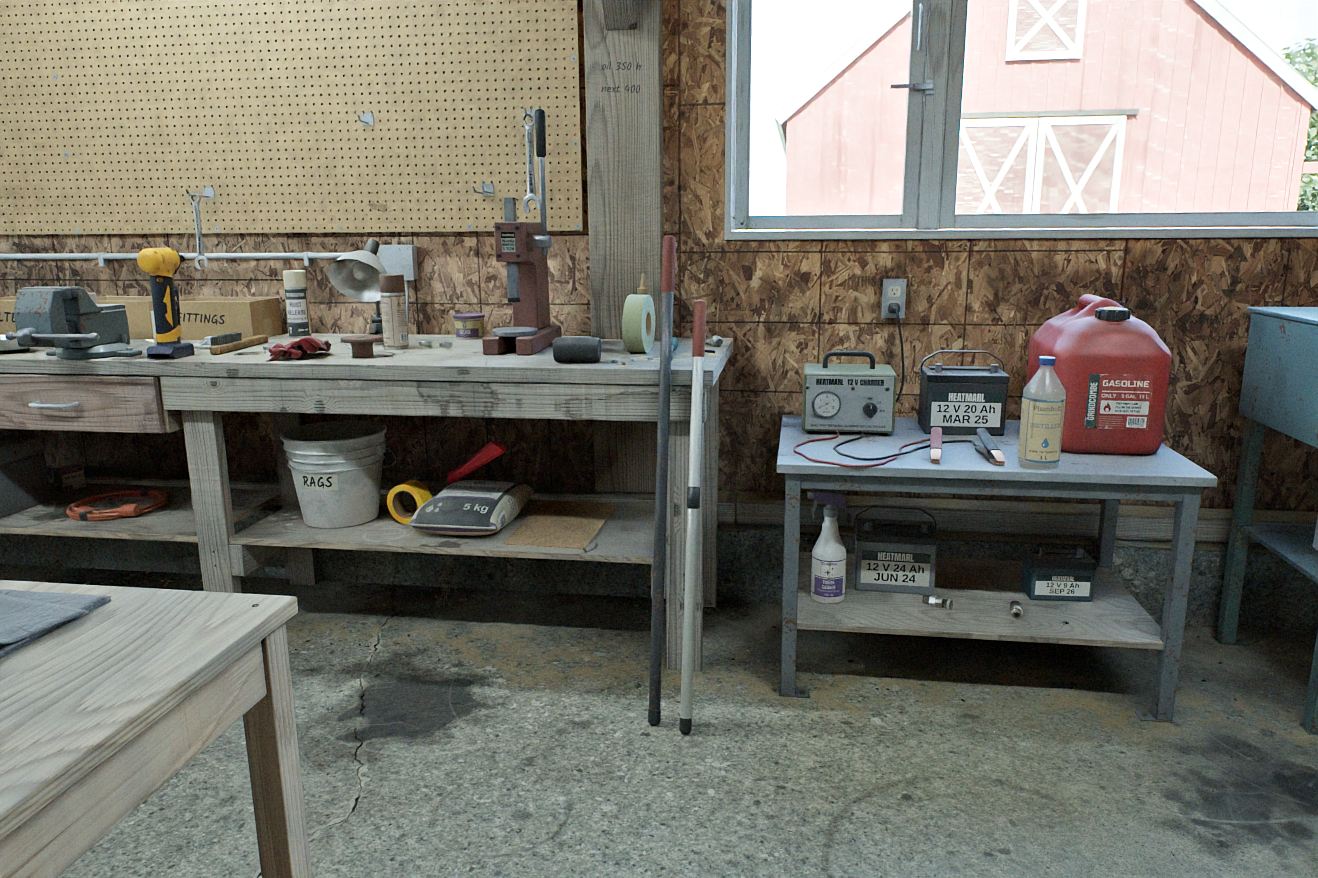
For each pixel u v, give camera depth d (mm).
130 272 2969
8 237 3007
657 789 1862
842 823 1752
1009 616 2218
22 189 2934
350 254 2547
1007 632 2131
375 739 2051
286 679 996
